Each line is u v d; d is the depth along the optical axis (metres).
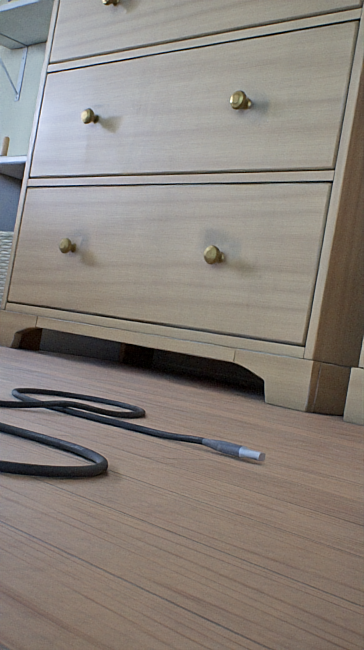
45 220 1.758
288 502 0.401
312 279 1.273
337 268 1.274
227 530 0.314
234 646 0.190
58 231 1.722
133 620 0.196
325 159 1.286
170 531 0.295
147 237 1.537
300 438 0.772
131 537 0.277
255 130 1.391
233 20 1.459
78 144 1.714
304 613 0.225
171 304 1.472
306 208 1.298
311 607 0.231
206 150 1.462
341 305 1.292
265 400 1.297
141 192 1.564
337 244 1.268
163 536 0.286
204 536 0.297
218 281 1.404
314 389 1.256
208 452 0.545
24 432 0.462
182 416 0.791
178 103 1.527
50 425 0.544
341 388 1.305
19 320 1.765
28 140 2.722
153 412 0.780
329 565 0.285
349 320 1.311
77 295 1.653
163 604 0.211
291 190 1.323
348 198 1.275
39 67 2.733
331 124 1.287
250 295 1.352
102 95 1.681
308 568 0.276
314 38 1.331
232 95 1.401
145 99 1.590
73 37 1.774
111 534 0.276
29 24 2.589
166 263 1.494
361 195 1.298
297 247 1.301
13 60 2.845
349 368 1.316
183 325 1.446
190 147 1.490
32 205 1.797
